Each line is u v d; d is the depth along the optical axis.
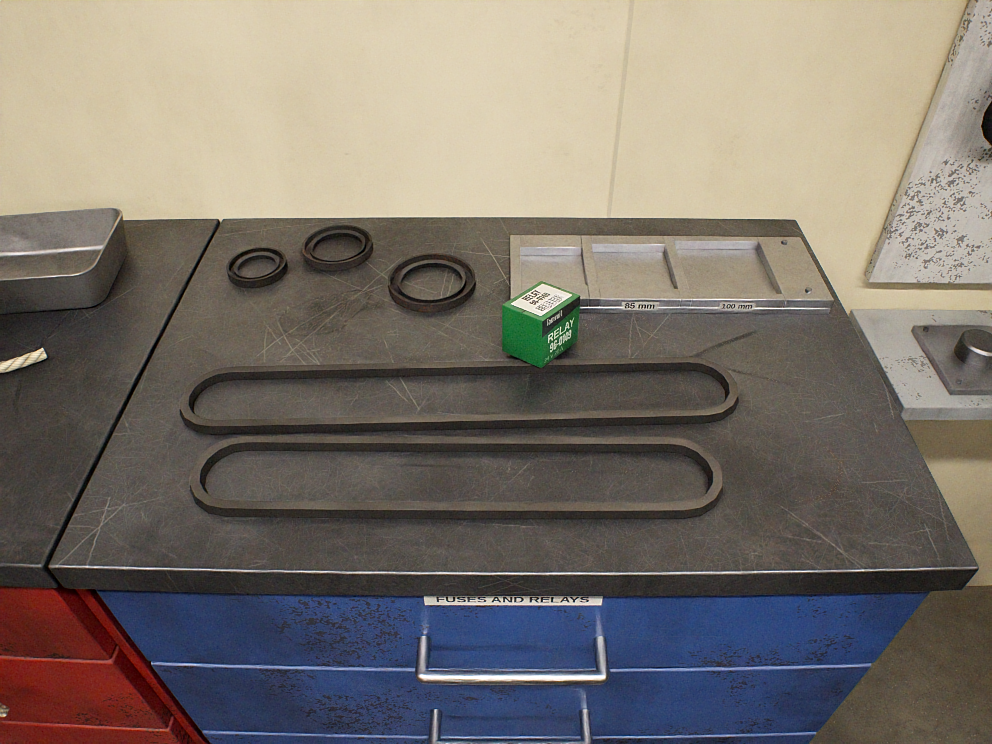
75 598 0.651
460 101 0.856
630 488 0.634
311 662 0.702
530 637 0.663
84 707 0.793
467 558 0.584
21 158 0.902
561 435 0.679
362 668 0.714
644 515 0.608
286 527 0.605
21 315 0.811
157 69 0.828
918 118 0.863
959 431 1.247
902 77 0.829
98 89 0.843
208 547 0.590
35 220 0.872
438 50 0.815
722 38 0.804
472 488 0.635
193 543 0.593
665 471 0.648
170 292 0.840
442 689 0.741
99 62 0.821
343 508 0.608
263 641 0.673
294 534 0.600
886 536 0.596
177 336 0.783
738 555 0.585
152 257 0.893
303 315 0.808
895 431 0.681
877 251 0.978
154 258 0.891
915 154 0.880
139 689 0.767
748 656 0.691
